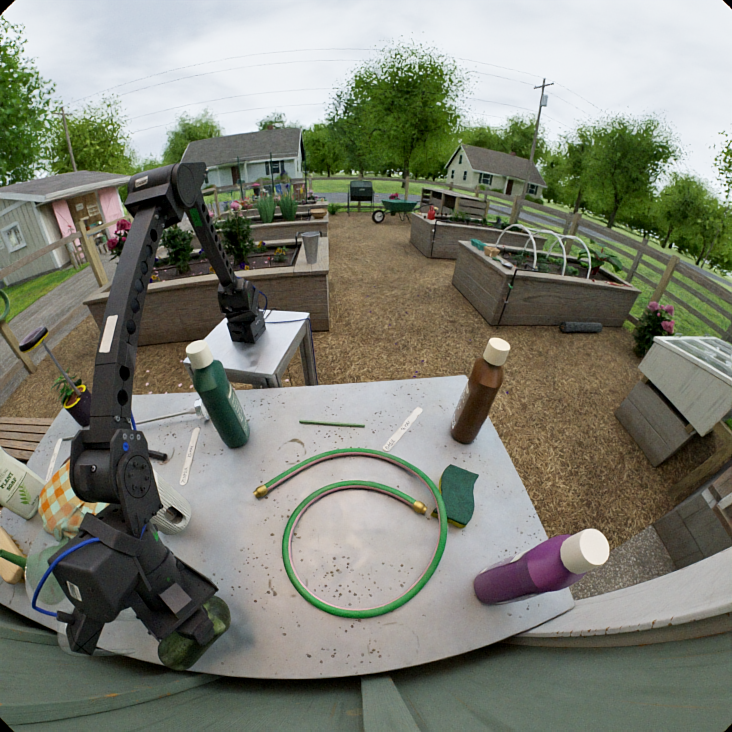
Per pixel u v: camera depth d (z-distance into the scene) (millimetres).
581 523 1109
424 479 466
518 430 1625
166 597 181
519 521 420
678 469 1262
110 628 218
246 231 2151
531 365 2166
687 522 797
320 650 266
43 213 4017
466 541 399
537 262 3014
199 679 220
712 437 1434
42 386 1657
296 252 2674
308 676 235
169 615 176
